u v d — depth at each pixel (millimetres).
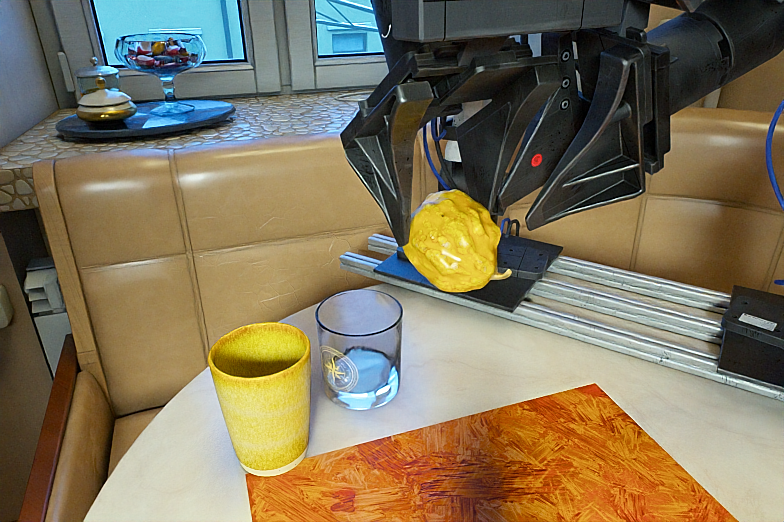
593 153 378
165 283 947
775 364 581
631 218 1188
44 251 1135
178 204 918
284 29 1360
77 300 908
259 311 1015
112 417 989
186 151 922
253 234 970
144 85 1295
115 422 971
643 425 543
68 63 1231
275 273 1002
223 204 935
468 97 371
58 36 1222
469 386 593
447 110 417
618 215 1182
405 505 463
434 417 553
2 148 1006
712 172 1125
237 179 930
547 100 395
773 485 482
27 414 1132
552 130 408
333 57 1431
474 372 613
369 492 475
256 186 943
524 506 462
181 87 1321
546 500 467
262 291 1005
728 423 545
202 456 512
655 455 509
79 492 762
